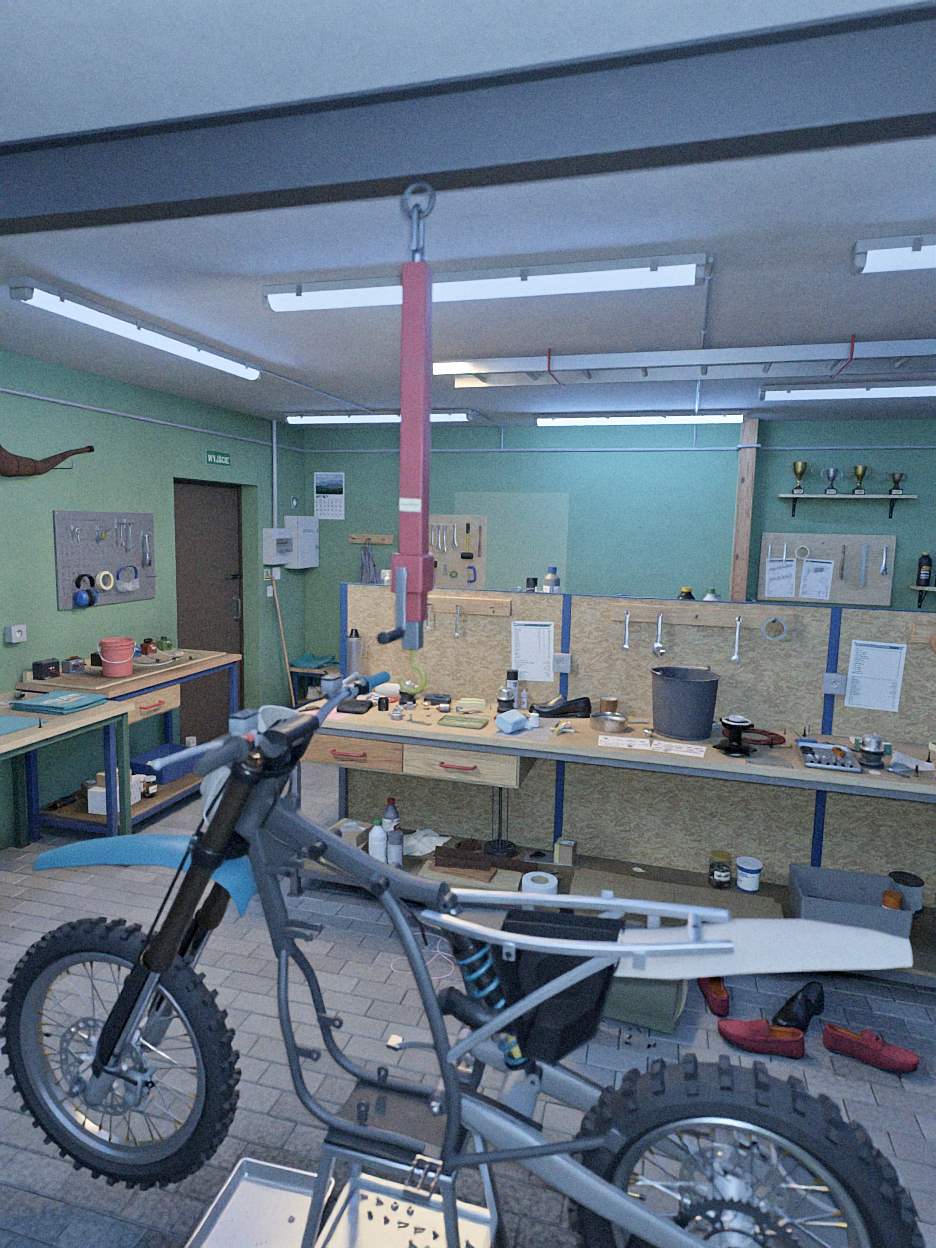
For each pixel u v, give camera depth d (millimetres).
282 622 6619
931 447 5397
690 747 3096
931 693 3216
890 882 3178
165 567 5088
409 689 1582
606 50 1299
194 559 5647
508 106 1394
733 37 1247
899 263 2101
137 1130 2200
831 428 5587
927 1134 2259
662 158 1341
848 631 3281
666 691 3206
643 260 2272
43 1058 1999
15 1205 1963
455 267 2404
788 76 1262
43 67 1394
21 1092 1983
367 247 2247
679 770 2978
